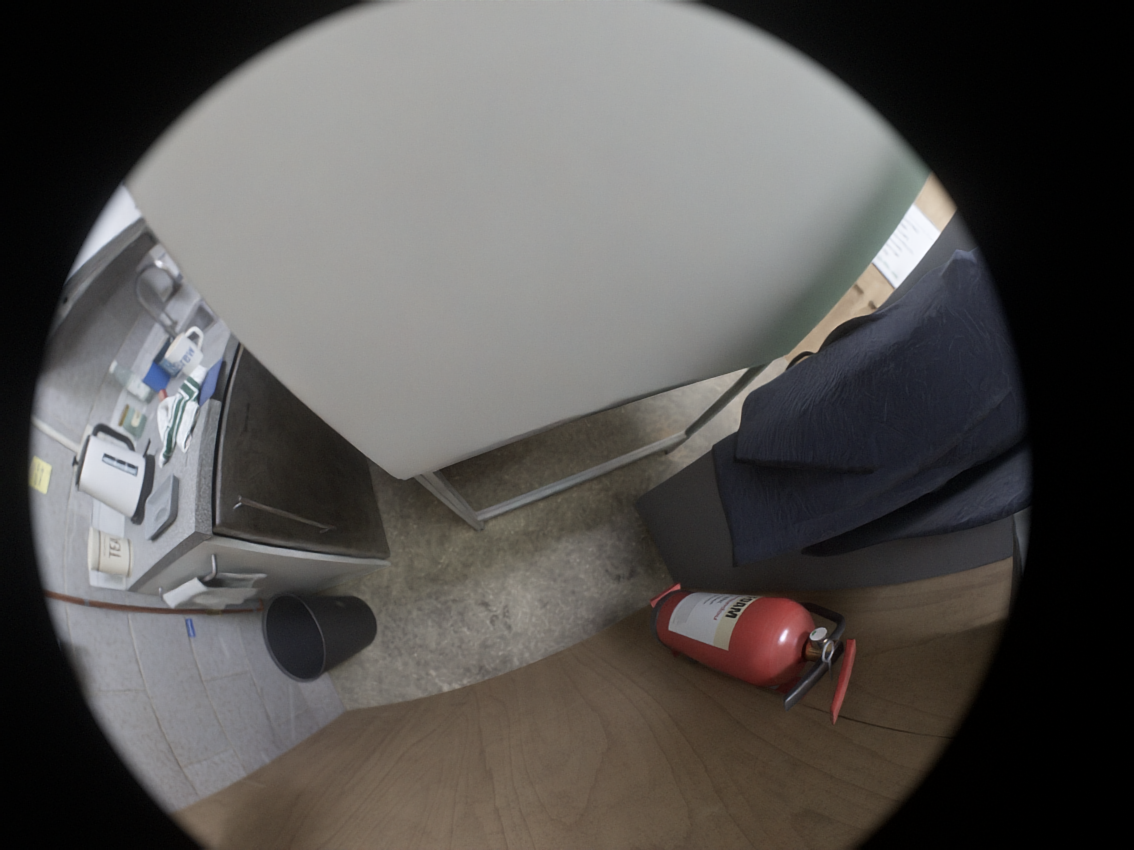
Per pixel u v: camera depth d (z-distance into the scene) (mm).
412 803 246
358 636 801
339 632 690
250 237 57
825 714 127
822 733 105
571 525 1152
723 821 83
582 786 250
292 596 681
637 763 261
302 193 56
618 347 291
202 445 277
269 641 569
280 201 52
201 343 330
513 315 199
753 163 77
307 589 885
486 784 304
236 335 99
